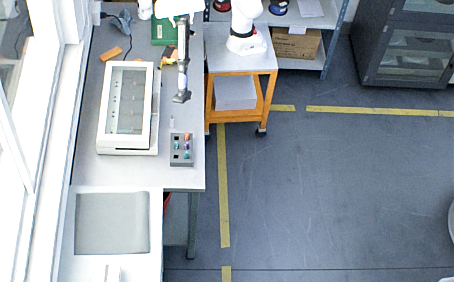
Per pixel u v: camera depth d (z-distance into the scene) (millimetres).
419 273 3224
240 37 3125
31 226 2101
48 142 2345
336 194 3490
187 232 3273
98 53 2947
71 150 2425
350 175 3577
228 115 3493
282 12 3620
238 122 3747
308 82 3992
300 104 3873
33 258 2051
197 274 3132
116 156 2598
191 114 2765
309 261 3224
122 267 2224
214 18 3563
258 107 3546
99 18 2898
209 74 3143
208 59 3168
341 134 3755
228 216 3350
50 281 2030
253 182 3496
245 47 3181
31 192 2166
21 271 1998
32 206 2150
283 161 3600
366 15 3849
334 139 3728
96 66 2895
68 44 2666
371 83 3931
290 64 3911
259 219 3355
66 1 2461
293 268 3193
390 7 3401
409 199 3507
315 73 4046
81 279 2181
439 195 3540
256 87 3637
